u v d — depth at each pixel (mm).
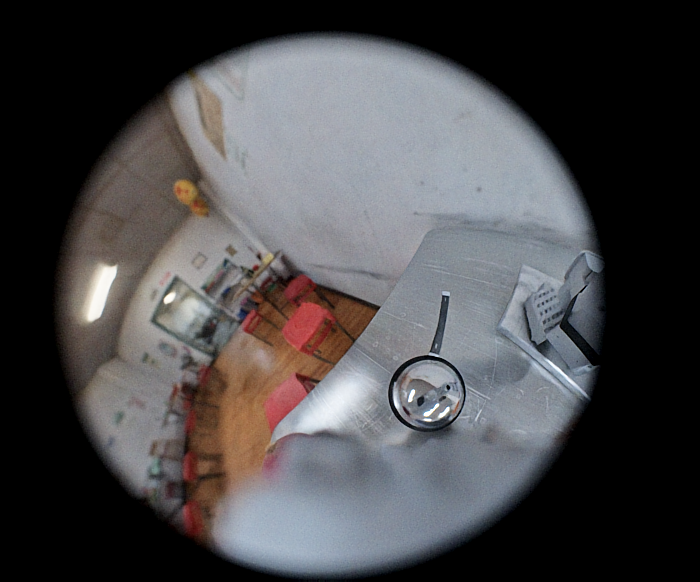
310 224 688
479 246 137
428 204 223
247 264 2689
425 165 146
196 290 2083
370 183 280
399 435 80
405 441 73
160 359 1637
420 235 319
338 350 1021
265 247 2201
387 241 442
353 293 1155
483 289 107
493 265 107
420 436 69
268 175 463
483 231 142
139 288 1093
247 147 306
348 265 815
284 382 525
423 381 74
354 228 504
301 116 141
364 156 209
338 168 285
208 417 1295
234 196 968
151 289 1287
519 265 73
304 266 1516
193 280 1977
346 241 620
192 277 1944
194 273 1951
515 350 51
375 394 122
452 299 132
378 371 139
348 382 149
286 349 1374
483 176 78
